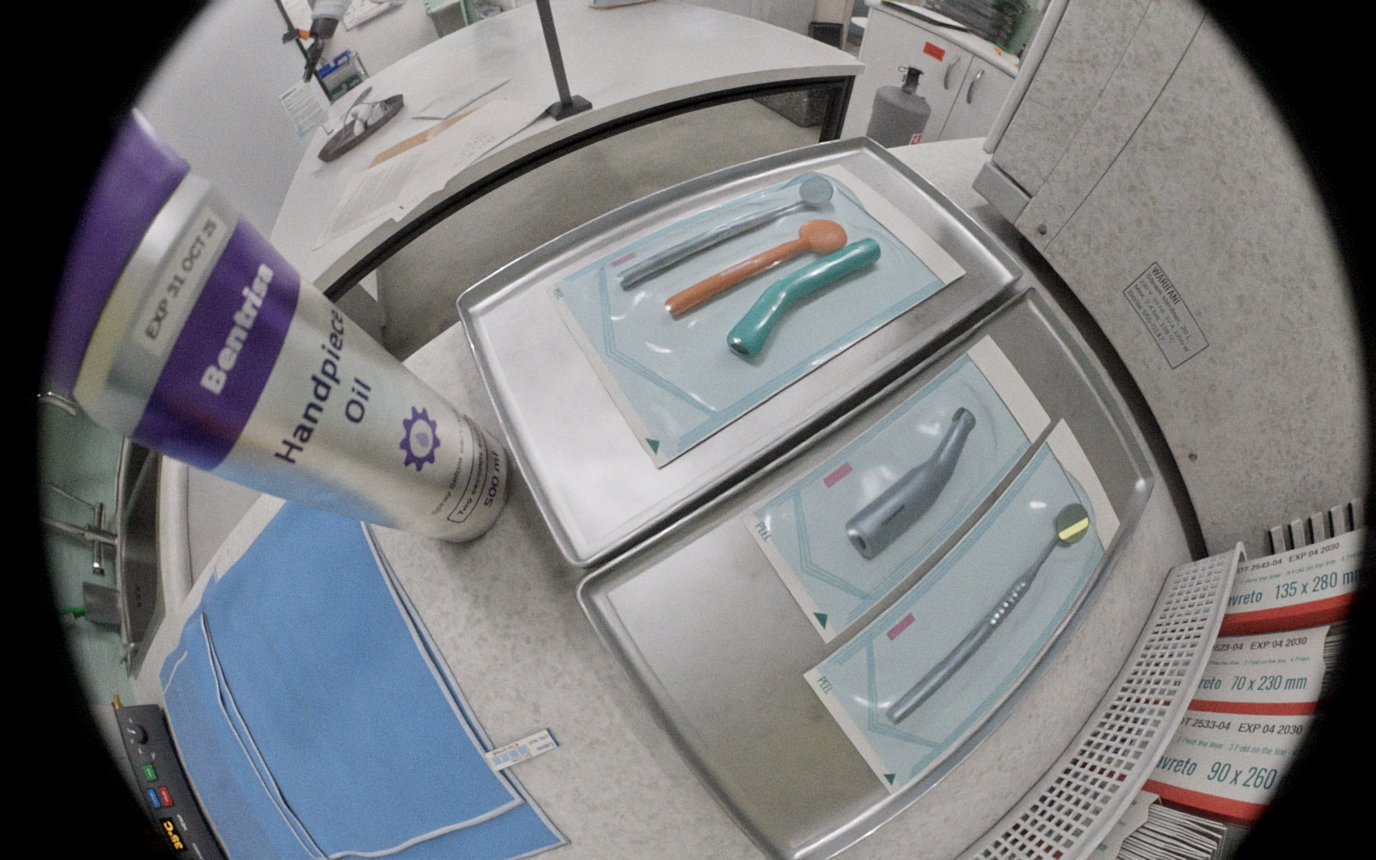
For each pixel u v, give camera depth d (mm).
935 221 247
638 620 167
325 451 79
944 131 982
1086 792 97
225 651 137
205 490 262
